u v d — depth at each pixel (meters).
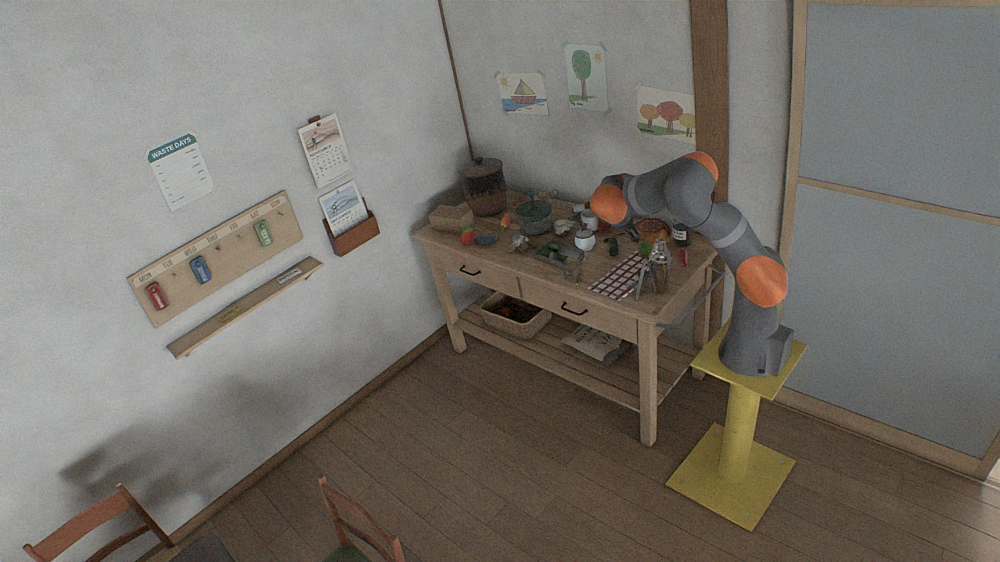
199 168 2.212
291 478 2.817
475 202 2.979
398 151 2.968
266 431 2.813
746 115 2.085
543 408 2.955
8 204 1.703
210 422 2.554
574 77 2.561
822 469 2.290
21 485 1.942
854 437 2.383
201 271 2.304
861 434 2.386
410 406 3.137
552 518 2.392
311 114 2.534
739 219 1.642
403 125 2.943
